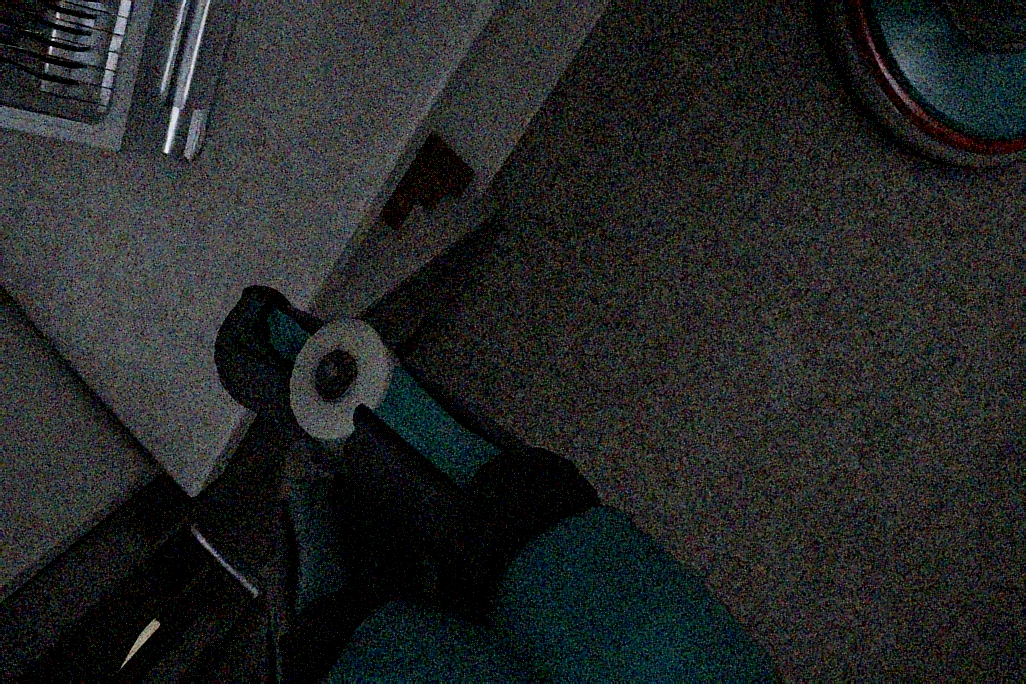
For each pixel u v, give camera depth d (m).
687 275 1.222
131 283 0.344
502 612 0.076
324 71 0.319
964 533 1.215
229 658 0.363
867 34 1.014
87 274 0.347
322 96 0.320
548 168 1.228
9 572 0.265
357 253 0.675
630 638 0.070
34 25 0.290
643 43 1.180
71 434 0.334
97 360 0.353
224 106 0.327
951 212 1.148
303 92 0.321
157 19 0.285
